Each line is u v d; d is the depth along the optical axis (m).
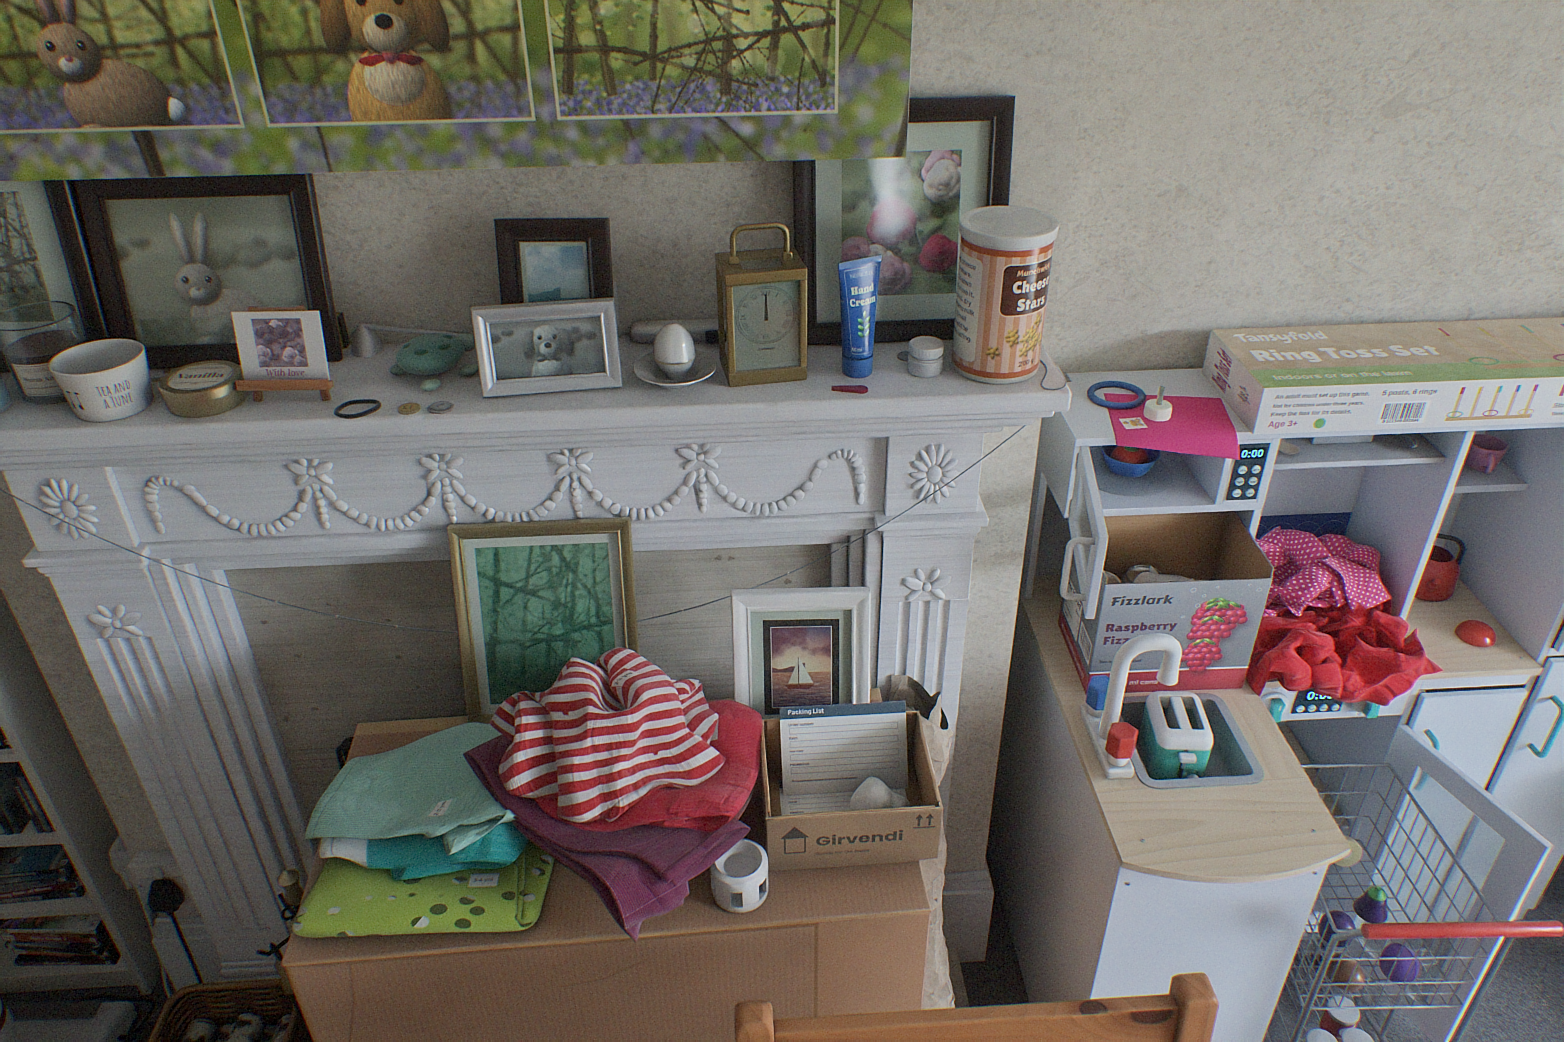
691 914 1.209
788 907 1.216
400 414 1.172
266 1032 1.757
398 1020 1.233
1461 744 1.791
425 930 1.171
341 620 1.514
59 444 1.158
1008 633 1.625
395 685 1.581
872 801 1.262
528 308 1.169
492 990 1.220
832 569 1.494
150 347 1.252
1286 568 1.815
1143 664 1.641
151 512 1.355
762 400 1.191
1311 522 1.890
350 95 1.123
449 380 1.236
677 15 1.103
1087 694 1.590
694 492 1.389
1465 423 1.565
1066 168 1.263
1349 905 1.938
